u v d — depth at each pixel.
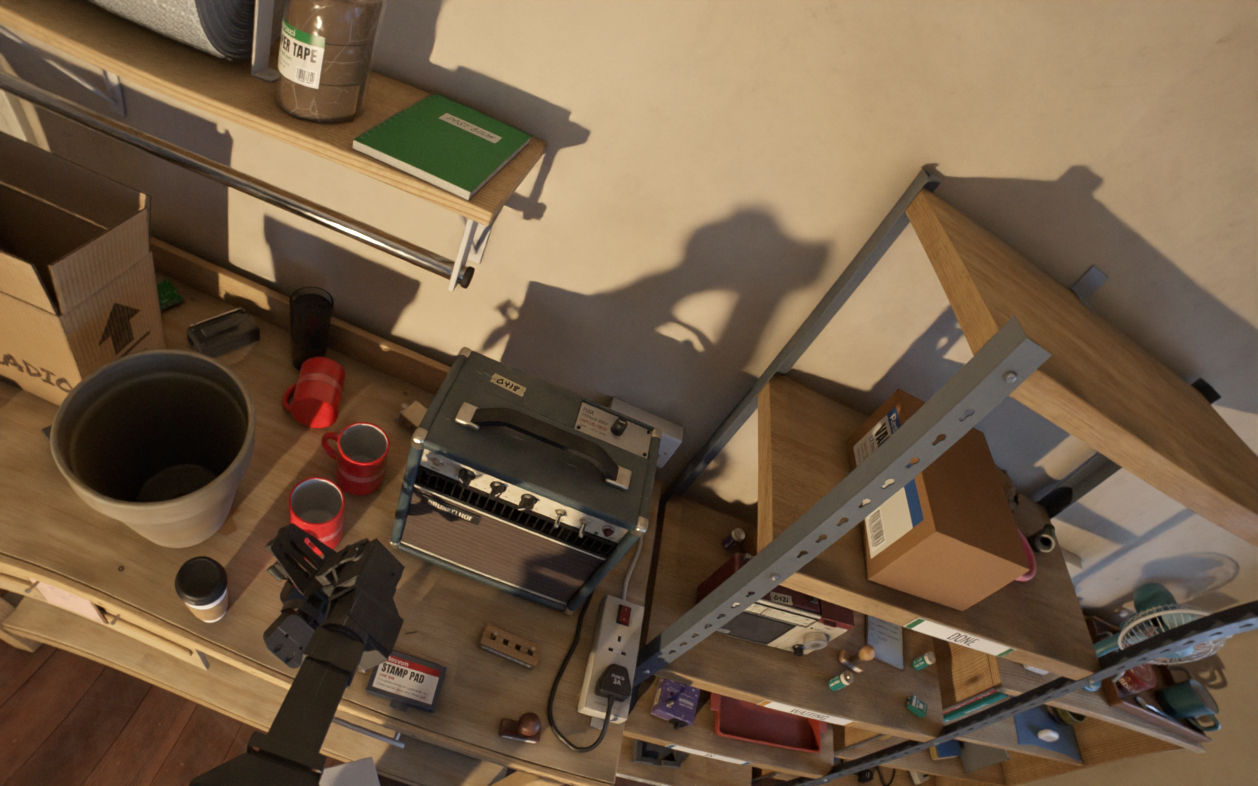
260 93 0.615
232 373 0.732
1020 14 0.589
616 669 0.861
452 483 0.757
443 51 0.733
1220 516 0.550
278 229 0.963
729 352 1.007
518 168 0.722
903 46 0.645
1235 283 0.748
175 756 1.185
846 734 1.460
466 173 0.645
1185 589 1.277
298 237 0.970
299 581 0.603
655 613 1.038
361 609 0.510
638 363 1.052
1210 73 0.588
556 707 0.840
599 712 0.833
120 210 0.726
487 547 0.853
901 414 0.833
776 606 0.968
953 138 0.708
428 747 1.301
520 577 0.897
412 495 0.795
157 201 0.950
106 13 0.601
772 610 0.977
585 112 0.771
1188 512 1.090
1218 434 0.714
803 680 1.062
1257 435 0.926
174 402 0.752
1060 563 1.000
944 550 0.699
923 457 0.556
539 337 1.046
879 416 0.884
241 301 1.039
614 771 0.807
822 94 0.706
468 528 0.826
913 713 1.104
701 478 1.231
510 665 0.855
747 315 0.952
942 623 0.766
